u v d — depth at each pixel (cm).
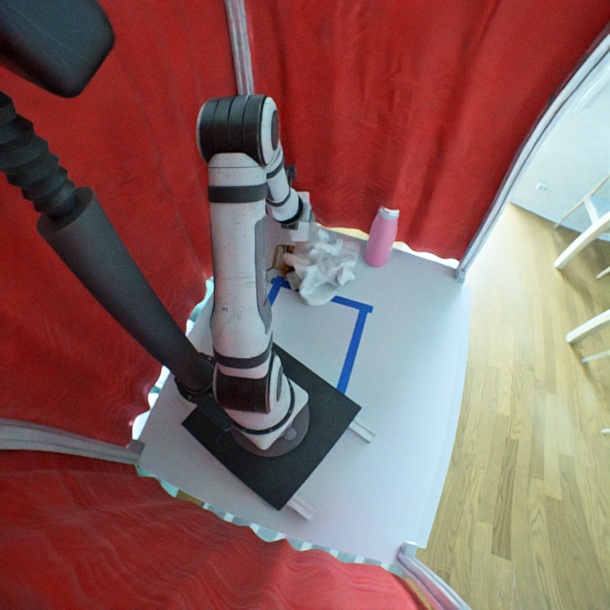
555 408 141.3
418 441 65.4
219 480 61.6
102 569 20.9
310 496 60.0
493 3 37.0
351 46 48.9
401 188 77.2
